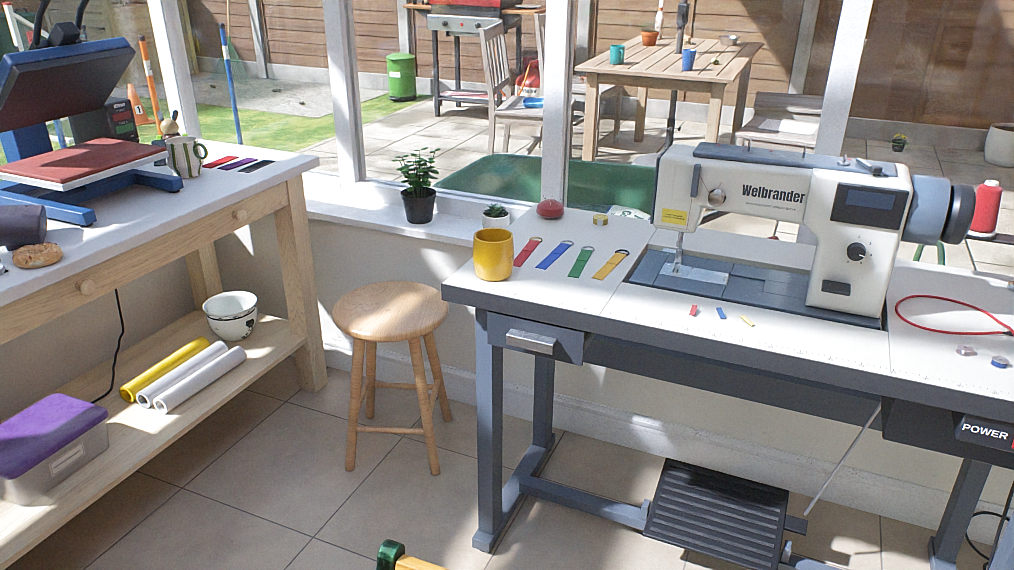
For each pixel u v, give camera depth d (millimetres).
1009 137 4714
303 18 6961
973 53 4942
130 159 1756
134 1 7702
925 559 1820
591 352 1943
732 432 2053
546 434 2117
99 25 6689
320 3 6821
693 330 1327
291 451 2176
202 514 1942
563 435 2253
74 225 1661
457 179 2720
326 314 2515
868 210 1283
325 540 1863
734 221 3896
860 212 1290
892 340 1299
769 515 1745
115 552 1823
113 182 1830
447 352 2362
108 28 6638
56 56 1592
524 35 6157
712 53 4377
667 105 5900
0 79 1540
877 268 1323
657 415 2132
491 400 1641
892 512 1937
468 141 5300
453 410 2365
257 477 2073
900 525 1922
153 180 1866
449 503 1985
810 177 1321
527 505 1980
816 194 1313
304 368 2419
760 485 1814
